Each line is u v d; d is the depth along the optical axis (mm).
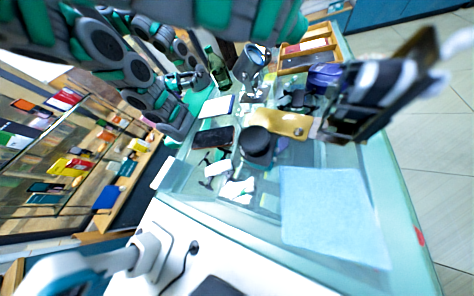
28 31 133
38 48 152
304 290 141
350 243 144
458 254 536
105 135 1012
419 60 96
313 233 164
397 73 101
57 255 133
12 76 695
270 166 217
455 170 682
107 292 227
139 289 210
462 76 923
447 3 1250
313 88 287
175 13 96
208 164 293
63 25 171
